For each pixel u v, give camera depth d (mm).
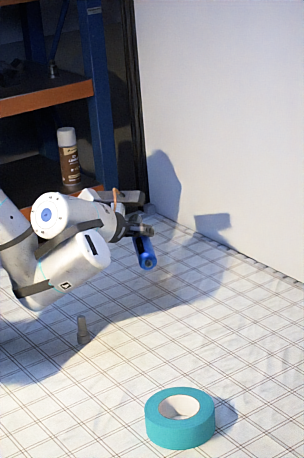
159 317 1955
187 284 2099
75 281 1694
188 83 2216
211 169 2245
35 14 3012
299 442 1498
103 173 2864
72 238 1676
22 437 1572
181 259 2235
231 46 2022
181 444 1497
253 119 2035
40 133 3193
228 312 1953
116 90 3399
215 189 2256
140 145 2488
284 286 2051
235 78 2046
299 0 1787
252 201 2135
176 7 2161
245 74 2010
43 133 3179
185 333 1879
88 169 3434
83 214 1718
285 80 1898
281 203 2040
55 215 1677
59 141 2833
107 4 3254
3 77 2684
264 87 1966
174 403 1586
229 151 2154
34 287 1707
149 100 2401
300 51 1830
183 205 2414
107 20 3276
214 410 1537
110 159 2862
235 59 2024
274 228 2092
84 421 1604
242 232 2211
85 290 2110
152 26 2278
